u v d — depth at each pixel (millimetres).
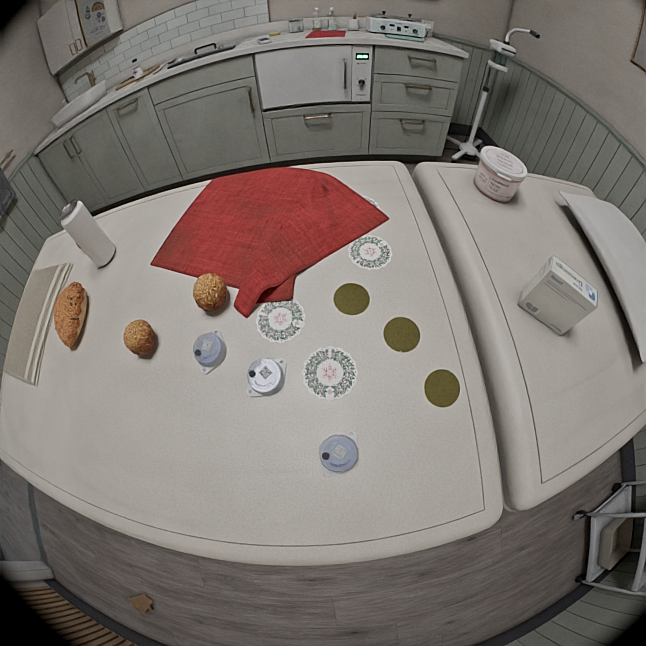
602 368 328
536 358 347
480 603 536
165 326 373
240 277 411
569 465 264
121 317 380
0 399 262
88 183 1258
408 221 472
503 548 671
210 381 337
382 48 971
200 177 1603
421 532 248
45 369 319
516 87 1282
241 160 1495
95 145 1053
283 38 978
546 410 308
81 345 351
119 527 218
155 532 226
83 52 669
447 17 1068
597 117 739
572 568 506
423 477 281
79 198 1323
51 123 882
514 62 1167
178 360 349
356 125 1391
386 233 456
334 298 394
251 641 453
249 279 391
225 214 479
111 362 341
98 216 521
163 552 649
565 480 255
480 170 489
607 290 405
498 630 411
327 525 255
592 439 274
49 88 691
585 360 338
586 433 281
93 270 431
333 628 530
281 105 1220
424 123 1354
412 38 969
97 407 302
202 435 301
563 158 1125
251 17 1023
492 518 248
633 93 433
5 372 299
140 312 385
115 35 744
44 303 381
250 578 647
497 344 369
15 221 780
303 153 1524
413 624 523
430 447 299
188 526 239
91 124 920
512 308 390
